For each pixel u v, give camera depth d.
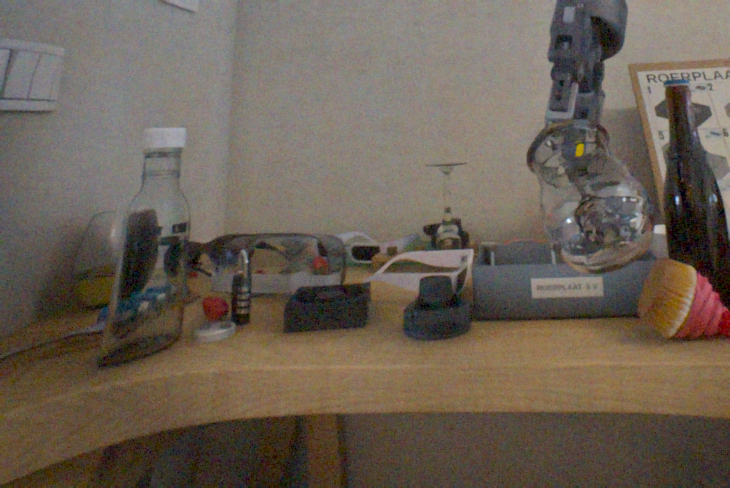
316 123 1.101
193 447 0.963
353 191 1.062
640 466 0.910
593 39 0.538
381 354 0.477
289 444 0.867
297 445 0.967
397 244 0.860
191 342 0.531
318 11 1.159
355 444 0.957
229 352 0.498
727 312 0.478
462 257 0.769
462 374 0.444
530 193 1.028
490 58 1.098
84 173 0.745
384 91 1.103
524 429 0.936
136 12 0.869
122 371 0.489
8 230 0.651
